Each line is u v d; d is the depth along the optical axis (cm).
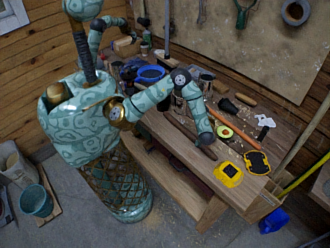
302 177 86.7
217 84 108.0
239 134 83.7
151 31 136.7
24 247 122.1
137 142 169.6
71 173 172.9
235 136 85.0
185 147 81.4
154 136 90.1
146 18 126.8
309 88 72.3
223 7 82.6
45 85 139.4
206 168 74.3
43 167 176.7
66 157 65.6
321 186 69.2
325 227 97.6
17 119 136.2
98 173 93.0
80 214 146.2
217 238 132.8
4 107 122.4
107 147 77.3
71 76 66.0
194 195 135.6
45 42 119.1
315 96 72.0
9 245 121.2
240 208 63.1
